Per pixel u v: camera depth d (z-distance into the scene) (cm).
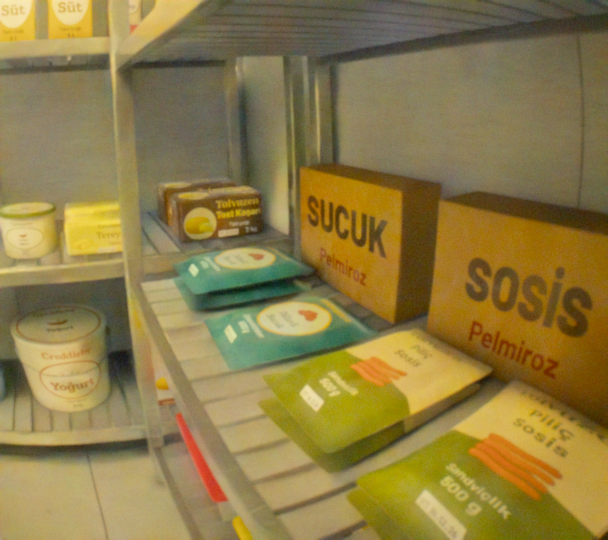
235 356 53.5
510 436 22.8
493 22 47.0
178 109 140.8
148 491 84.5
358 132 89.8
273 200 130.4
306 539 22.6
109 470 92.7
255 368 53.7
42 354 97.0
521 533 16.7
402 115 76.6
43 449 98.4
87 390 101.3
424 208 60.1
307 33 59.5
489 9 39.5
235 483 31.6
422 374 36.6
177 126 140.9
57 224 122.3
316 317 59.7
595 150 38.3
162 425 95.9
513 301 38.7
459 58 62.4
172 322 67.5
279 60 121.5
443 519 18.4
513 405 26.2
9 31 91.4
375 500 22.1
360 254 68.5
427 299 61.5
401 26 53.3
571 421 22.7
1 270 85.1
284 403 38.4
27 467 88.1
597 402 26.3
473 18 45.4
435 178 69.2
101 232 95.4
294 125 101.2
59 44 86.5
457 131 64.0
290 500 28.0
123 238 83.9
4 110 125.8
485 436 23.8
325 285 78.1
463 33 56.0
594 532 16.7
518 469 20.2
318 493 28.3
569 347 29.4
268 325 58.5
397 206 59.6
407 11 43.3
